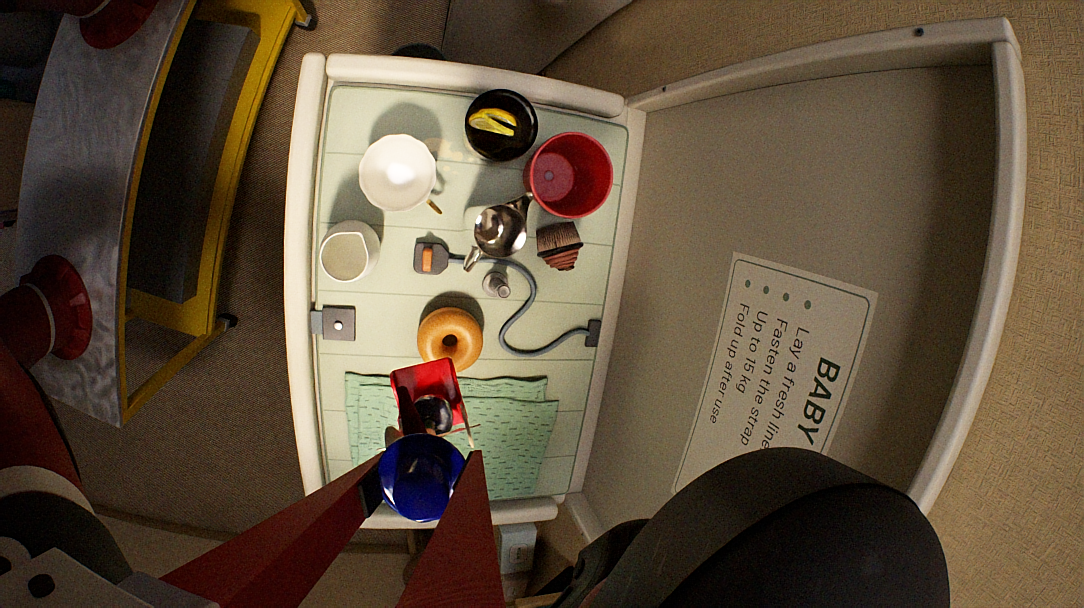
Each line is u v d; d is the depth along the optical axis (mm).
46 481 93
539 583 1050
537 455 692
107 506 1196
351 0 1060
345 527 113
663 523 106
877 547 56
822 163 328
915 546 54
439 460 145
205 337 1003
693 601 71
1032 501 116
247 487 1390
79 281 466
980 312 160
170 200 816
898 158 245
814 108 329
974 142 173
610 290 717
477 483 124
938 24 156
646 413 622
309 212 489
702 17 497
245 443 1346
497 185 564
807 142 343
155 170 780
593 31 875
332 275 483
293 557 84
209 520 1373
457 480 129
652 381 614
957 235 199
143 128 466
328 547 101
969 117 173
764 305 408
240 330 1246
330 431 591
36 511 72
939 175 209
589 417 777
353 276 521
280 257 1230
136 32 398
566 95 525
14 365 122
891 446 245
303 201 474
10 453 86
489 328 616
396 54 947
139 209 789
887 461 246
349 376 573
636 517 615
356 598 1305
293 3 834
